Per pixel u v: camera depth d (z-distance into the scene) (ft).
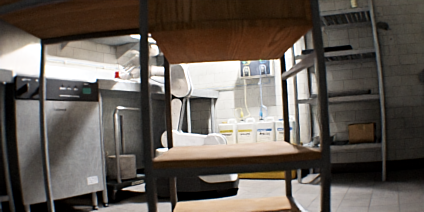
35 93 5.882
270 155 2.838
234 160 2.829
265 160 2.835
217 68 12.664
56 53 9.125
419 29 9.337
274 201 4.153
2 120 5.311
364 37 10.249
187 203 4.309
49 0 2.853
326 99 2.870
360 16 9.609
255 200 4.288
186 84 9.069
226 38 3.230
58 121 6.385
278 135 10.734
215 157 2.851
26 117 5.677
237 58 4.309
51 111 6.239
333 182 9.161
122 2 3.406
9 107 5.586
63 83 6.533
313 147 9.400
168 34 2.960
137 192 9.386
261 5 2.884
